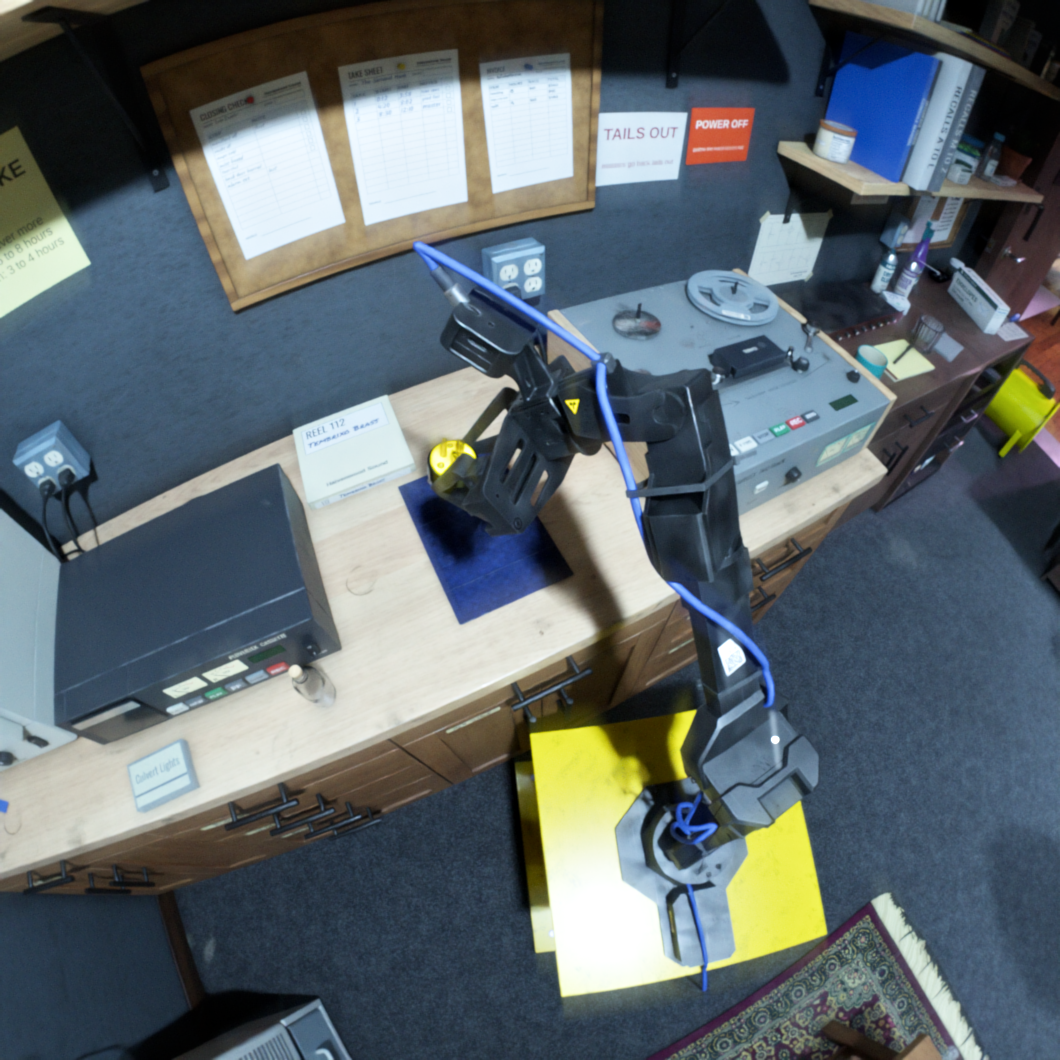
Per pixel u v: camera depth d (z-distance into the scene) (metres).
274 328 0.769
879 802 1.271
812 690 1.488
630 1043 0.950
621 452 0.295
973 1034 0.812
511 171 0.733
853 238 1.237
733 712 0.374
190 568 0.628
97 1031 0.584
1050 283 3.468
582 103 0.677
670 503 0.305
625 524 0.806
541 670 0.810
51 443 0.622
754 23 0.639
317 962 1.059
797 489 0.843
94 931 0.759
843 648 1.560
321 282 0.751
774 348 0.776
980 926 0.998
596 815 0.744
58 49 0.303
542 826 0.736
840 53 0.729
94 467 0.750
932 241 1.392
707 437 0.292
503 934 1.132
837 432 0.740
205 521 0.672
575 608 0.729
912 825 1.216
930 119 0.676
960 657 1.509
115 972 0.737
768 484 0.755
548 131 0.698
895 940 1.026
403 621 0.719
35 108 0.334
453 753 0.988
